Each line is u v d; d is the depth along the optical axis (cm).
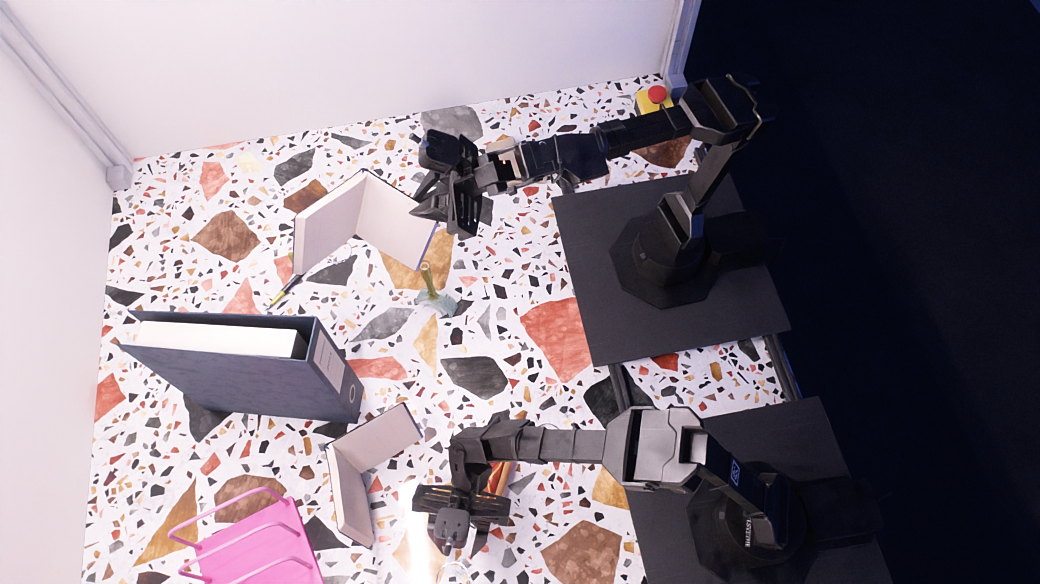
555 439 96.2
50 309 123.6
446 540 98.6
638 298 136.4
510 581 116.7
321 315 139.4
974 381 225.4
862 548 115.1
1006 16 295.8
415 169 154.7
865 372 227.7
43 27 125.1
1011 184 258.4
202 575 116.8
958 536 204.8
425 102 159.4
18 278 116.4
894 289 240.7
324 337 108.0
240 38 134.9
